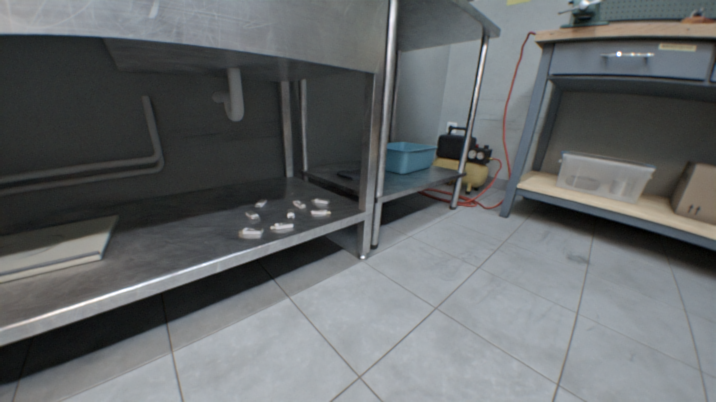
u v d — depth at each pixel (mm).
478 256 891
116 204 772
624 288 702
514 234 1066
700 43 562
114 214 653
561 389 426
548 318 602
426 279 761
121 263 469
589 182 1066
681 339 494
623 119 1136
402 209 1324
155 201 806
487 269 814
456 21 865
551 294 690
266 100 1025
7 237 510
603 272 788
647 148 1084
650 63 686
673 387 388
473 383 451
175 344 516
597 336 537
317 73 709
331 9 459
